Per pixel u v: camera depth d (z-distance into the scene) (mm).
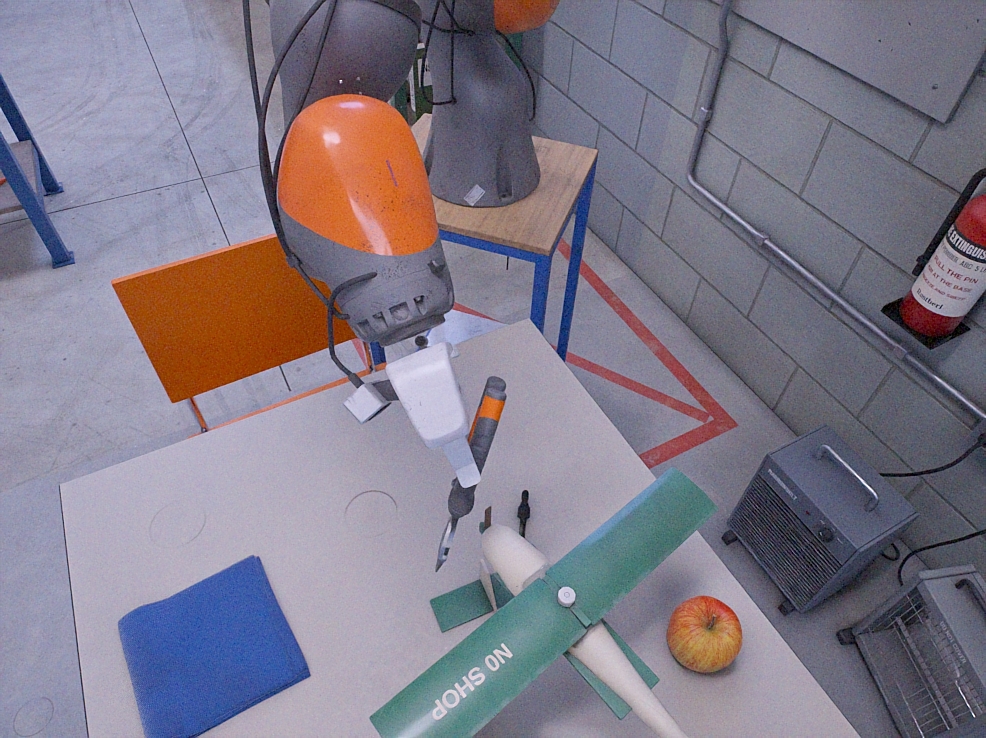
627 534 643
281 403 1312
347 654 714
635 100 2004
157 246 2310
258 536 802
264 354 1220
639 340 2099
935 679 1345
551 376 996
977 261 1156
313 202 532
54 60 3243
